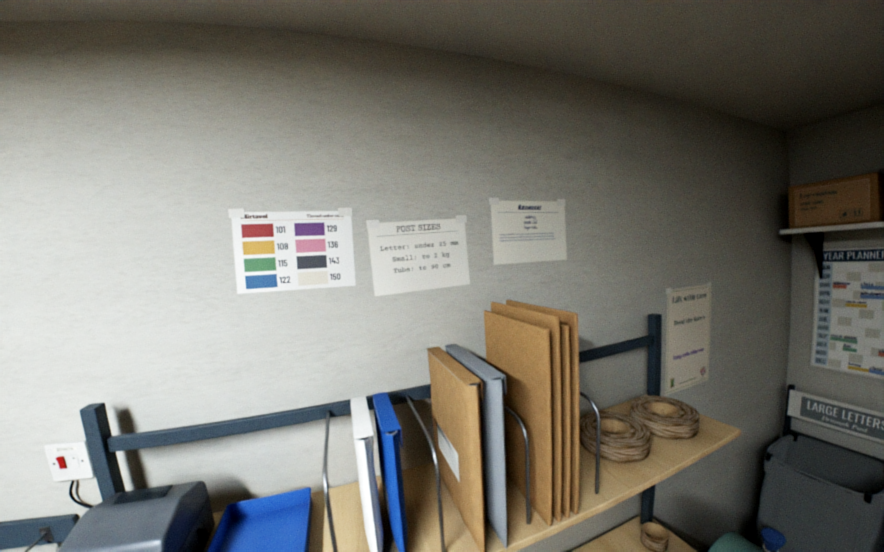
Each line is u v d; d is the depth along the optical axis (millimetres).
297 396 675
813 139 1247
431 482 679
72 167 523
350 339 709
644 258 1008
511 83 821
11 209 490
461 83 774
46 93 499
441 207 769
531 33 706
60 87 507
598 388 962
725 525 1308
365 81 698
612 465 675
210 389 618
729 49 750
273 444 661
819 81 877
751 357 1280
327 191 681
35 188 503
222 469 628
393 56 716
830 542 975
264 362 651
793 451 1320
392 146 724
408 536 535
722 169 1151
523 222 845
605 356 878
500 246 824
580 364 932
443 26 671
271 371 656
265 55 627
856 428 1108
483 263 811
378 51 704
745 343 1255
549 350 510
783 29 651
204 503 532
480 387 481
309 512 573
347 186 695
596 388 959
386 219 726
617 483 616
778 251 1333
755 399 1316
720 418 1216
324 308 688
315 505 622
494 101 806
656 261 1029
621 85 954
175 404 596
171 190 583
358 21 636
